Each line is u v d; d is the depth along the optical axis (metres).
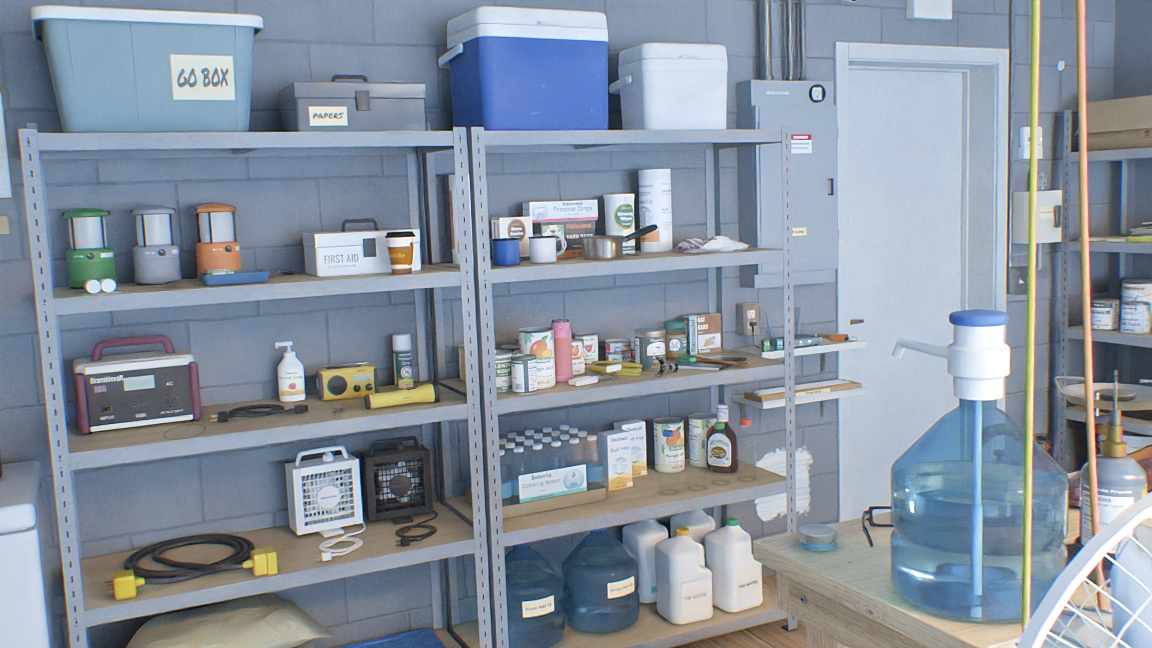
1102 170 4.743
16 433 2.899
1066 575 0.703
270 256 3.158
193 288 2.664
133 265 2.992
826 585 1.755
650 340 3.428
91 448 2.595
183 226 3.042
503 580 3.089
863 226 4.382
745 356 3.669
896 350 1.752
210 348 3.106
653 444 3.819
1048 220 4.475
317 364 3.251
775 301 4.003
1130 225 4.701
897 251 4.477
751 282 3.852
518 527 3.132
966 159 4.562
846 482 4.224
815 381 4.124
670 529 3.886
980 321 1.556
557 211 3.414
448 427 3.454
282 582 2.803
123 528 3.045
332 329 3.261
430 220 3.326
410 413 2.918
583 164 3.591
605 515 3.226
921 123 4.471
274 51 3.109
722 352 3.780
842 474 4.211
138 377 2.795
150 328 3.027
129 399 2.790
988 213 4.493
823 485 4.190
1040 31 4.492
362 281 2.824
